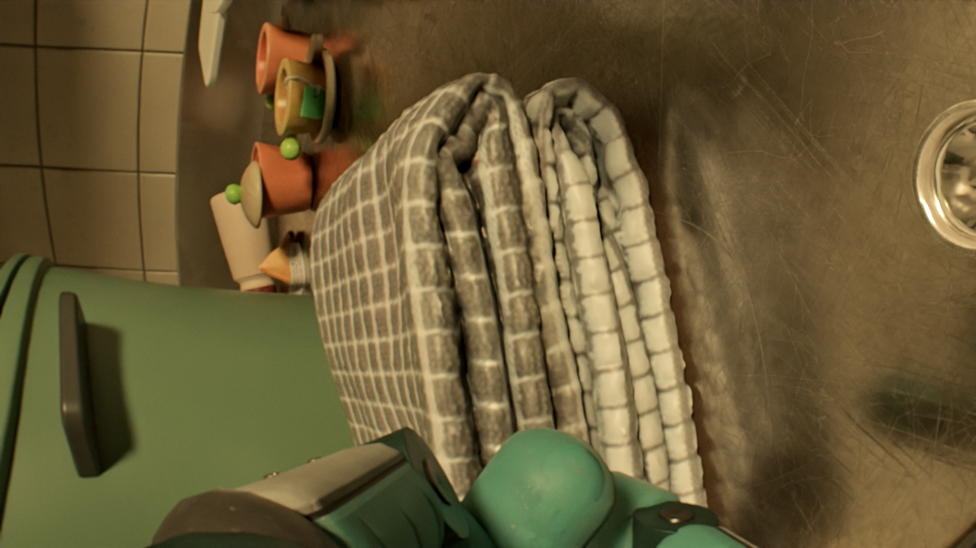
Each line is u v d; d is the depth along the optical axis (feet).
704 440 0.676
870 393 0.543
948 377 0.493
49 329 0.816
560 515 0.340
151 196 2.250
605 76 0.811
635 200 0.726
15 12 1.558
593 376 0.659
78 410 0.672
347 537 0.166
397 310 0.691
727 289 0.664
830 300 0.578
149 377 0.901
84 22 1.763
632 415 0.641
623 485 0.475
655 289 0.705
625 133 0.737
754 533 0.620
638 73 0.769
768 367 0.623
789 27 0.621
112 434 0.769
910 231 0.527
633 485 0.475
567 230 0.685
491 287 0.621
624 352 0.662
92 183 2.045
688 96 0.712
